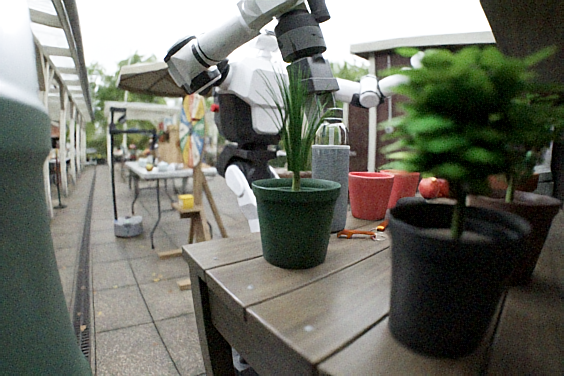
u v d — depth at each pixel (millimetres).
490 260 125
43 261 145
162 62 3048
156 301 1482
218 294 292
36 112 131
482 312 137
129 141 23207
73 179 5716
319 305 249
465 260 132
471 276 134
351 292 272
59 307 161
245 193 926
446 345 147
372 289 276
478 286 133
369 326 210
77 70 3282
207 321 373
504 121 146
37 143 135
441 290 145
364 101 1026
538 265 271
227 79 850
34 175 145
